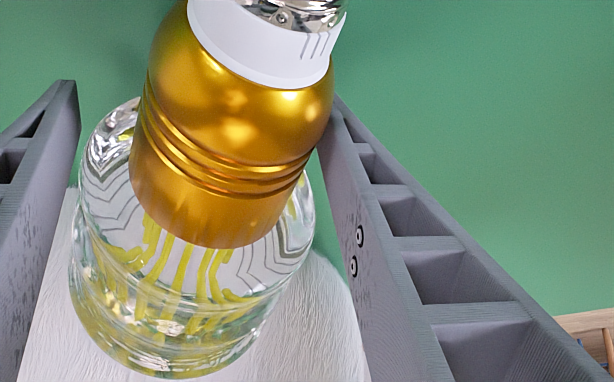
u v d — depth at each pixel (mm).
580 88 155
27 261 89
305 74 101
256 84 98
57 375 158
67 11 129
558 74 150
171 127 105
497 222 224
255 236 126
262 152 104
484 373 84
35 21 131
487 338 79
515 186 200
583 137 175
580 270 270
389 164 109
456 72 148
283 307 200
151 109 108
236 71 97
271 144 103
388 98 157
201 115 99
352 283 103
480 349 80
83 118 162
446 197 206
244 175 107
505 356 82
